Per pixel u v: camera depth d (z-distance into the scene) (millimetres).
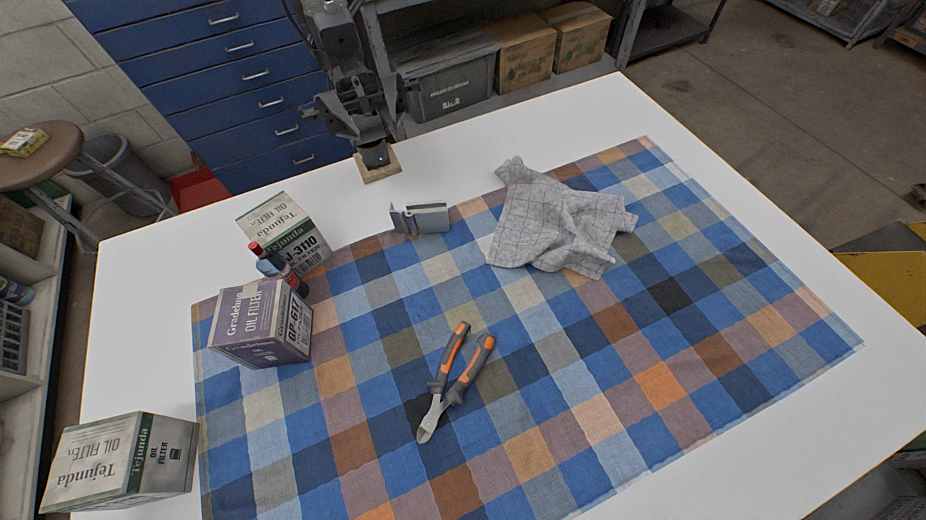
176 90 1442
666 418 539
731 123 2198
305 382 585
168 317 655
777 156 2043
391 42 1894
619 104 921
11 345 1469
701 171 793
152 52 1416
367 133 704
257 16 1380
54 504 408
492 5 2229
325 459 527
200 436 548
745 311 622
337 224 752
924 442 788
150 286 690
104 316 660
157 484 460
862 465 499
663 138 851
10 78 1518
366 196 789
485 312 637
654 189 770
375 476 513
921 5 2546
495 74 2050
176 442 504
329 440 540
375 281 678
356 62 507
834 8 2632
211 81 1473
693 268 668
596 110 912
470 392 569
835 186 1916
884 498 800
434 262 695
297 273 667
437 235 727
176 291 682
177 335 636
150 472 454
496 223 737
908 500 764
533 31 1965
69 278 1777
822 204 1857
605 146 844
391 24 2052
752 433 525
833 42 2623
